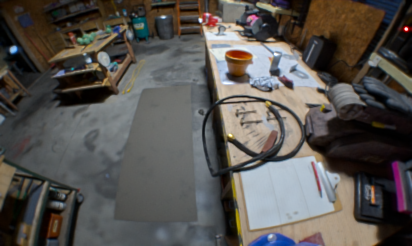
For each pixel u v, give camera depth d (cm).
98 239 87.4
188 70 240.5
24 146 142.4
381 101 28.7
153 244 89.5
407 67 27.5
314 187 39.9
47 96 214.3
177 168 132.3
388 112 27.7
